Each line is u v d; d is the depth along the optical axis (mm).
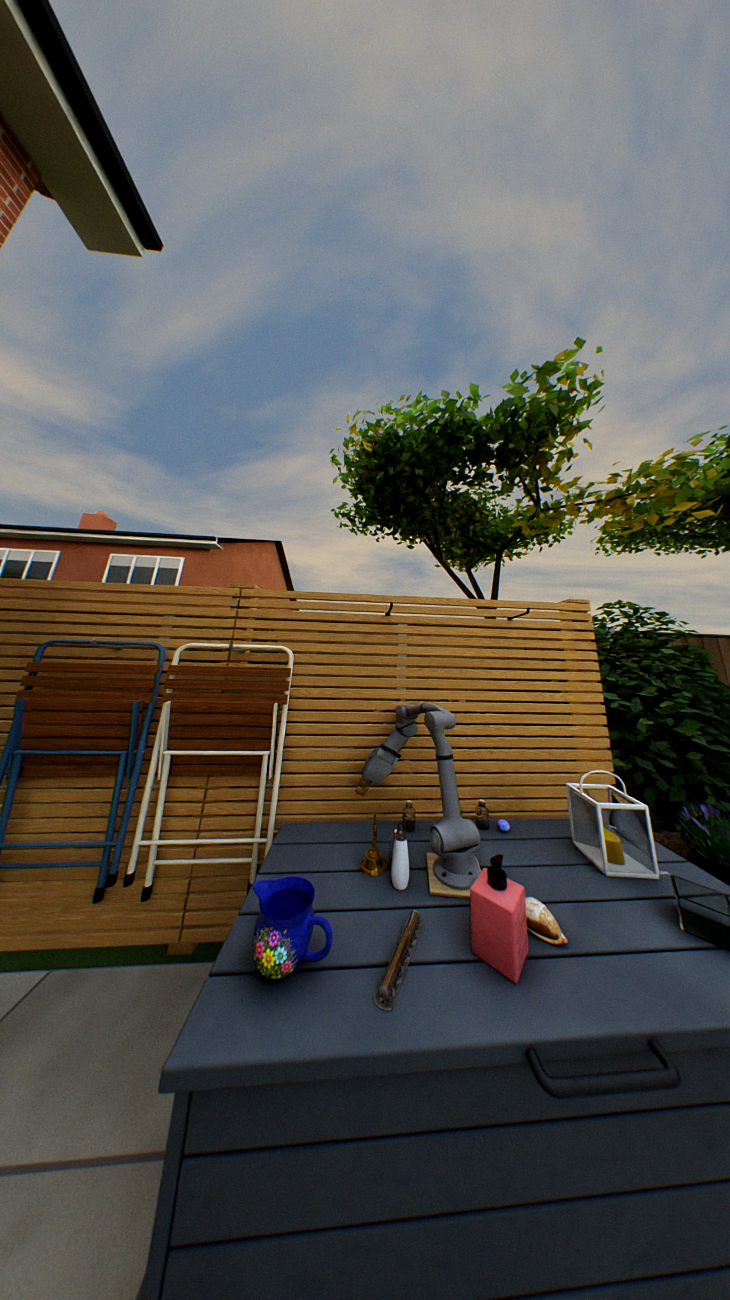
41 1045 659
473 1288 332
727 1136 383
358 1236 334
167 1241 323
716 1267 355
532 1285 336
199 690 1035
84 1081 605
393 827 862
